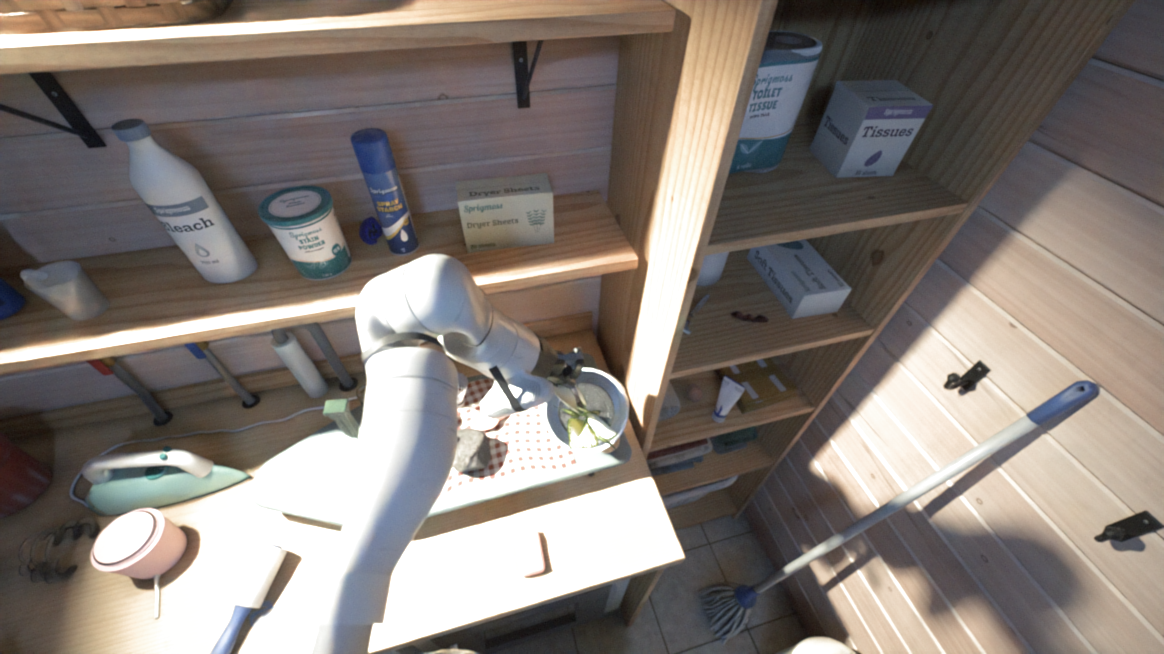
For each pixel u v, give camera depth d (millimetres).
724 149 568
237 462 1046
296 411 1139
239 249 773
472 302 401
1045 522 815
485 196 790
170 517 961
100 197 776
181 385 1121
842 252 1069
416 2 567
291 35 485
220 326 725
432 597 869
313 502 903
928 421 1002
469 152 888
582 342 1308
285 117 764
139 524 852
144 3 466
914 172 851
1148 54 594
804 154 891
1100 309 688
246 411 1137
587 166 977
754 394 1259
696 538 1836
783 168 853
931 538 1051
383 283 387
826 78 965
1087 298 700
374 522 285
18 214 766
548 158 940
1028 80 673
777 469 1608
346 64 732
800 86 729
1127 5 571
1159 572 680
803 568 1569
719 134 567
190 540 931
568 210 962
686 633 1617
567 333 1331
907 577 1140
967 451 929
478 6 559
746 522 1881
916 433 1037
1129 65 613
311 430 1104
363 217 927
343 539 284
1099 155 657
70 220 790
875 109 743
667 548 936
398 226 806
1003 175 777
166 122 728
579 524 965
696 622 1640
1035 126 684
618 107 874
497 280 810
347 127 799
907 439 1063
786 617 1655
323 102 762
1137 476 683
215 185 810
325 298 772
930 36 792
